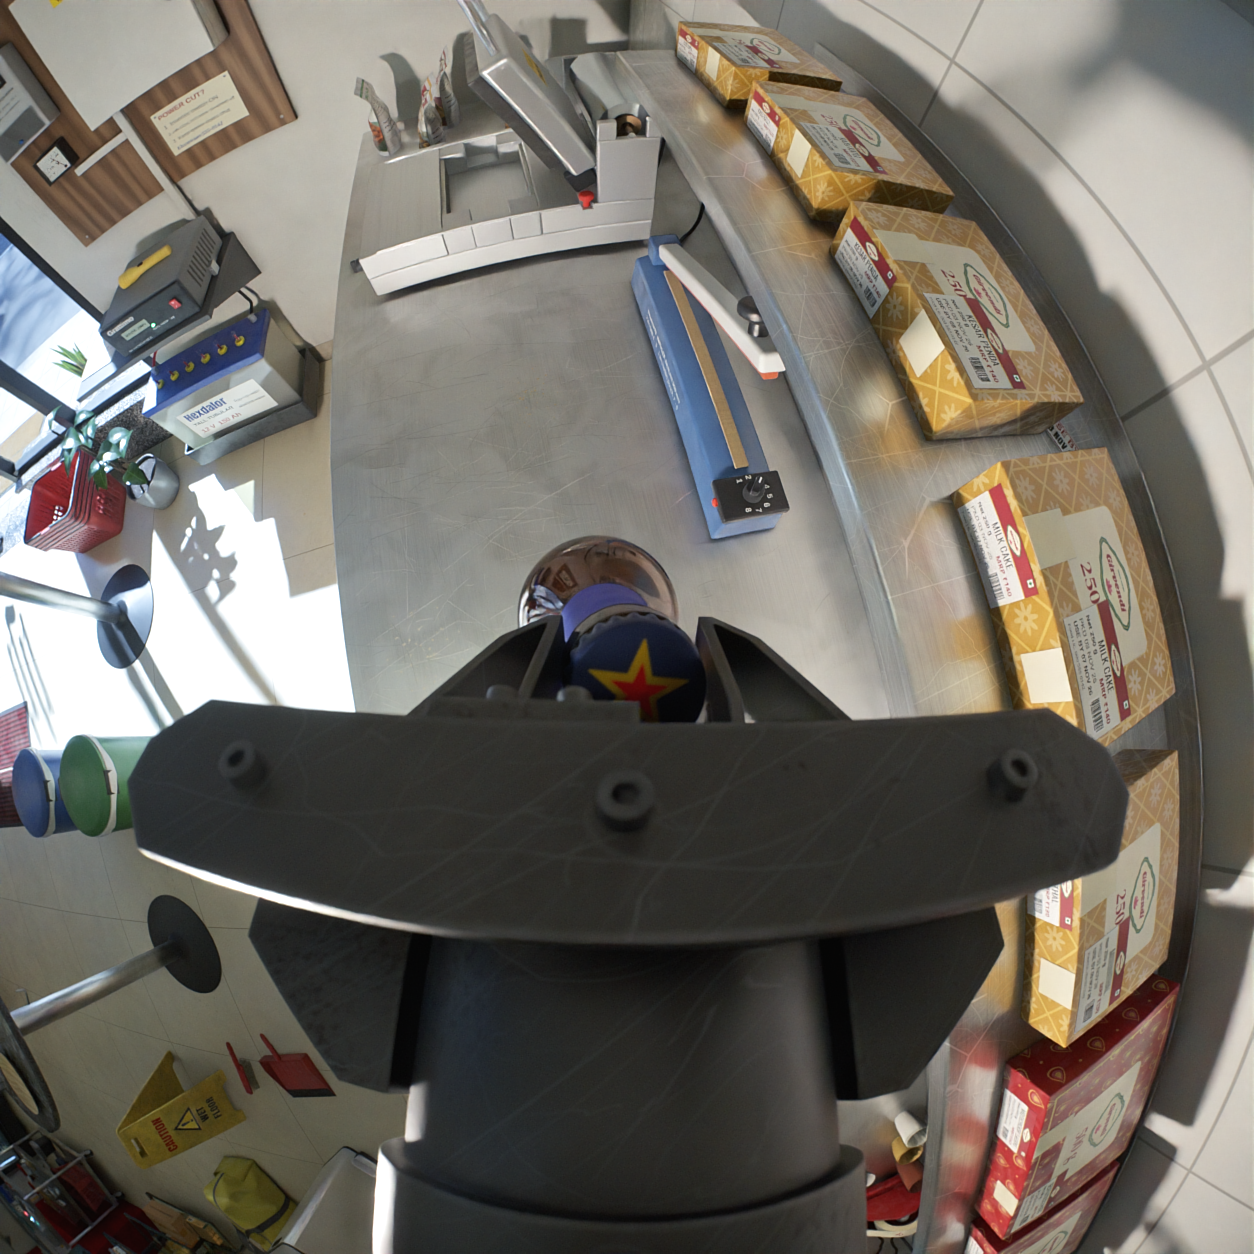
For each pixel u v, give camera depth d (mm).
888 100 262
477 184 656
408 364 654
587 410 649
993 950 55
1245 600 148
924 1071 525
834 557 632
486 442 639
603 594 138
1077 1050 158
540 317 671
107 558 1469
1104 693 173
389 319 667
